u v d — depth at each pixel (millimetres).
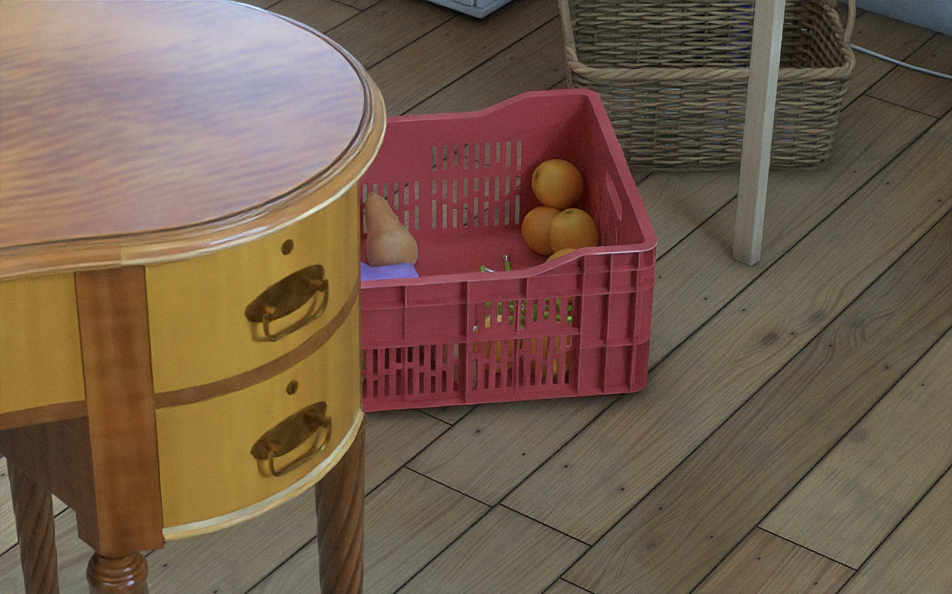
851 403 2760
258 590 2455
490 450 2670
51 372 1662
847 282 2987
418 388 2718
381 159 2970
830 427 2719
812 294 2962
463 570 2488
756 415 2737
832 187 3192
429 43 3543
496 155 3253
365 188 3170
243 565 2489
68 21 1883
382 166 2975
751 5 3367
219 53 1839
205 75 1807
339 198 1737
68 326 1645
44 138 1718
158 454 1721
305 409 1780
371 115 1763
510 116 2964
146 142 1716
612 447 2679
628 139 3182
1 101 1766
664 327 2892
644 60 3398
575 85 3153
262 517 2559
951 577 2491
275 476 1770
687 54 3398
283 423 1765
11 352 1642
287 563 2493
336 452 1851
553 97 2958
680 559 2509
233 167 1687
